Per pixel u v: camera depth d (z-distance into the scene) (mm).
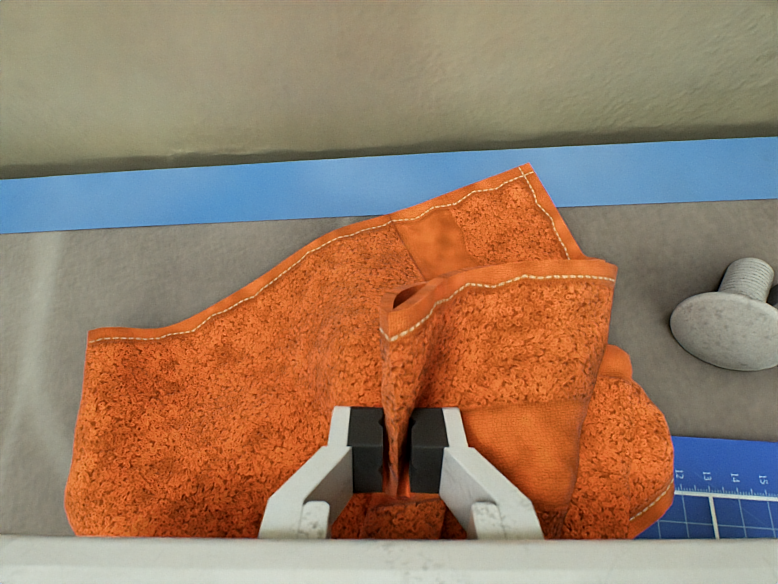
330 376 150
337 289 177
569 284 142
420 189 215
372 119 231
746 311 147
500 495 94
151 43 186
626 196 204
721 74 202
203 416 165
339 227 211
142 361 177
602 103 220
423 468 112
